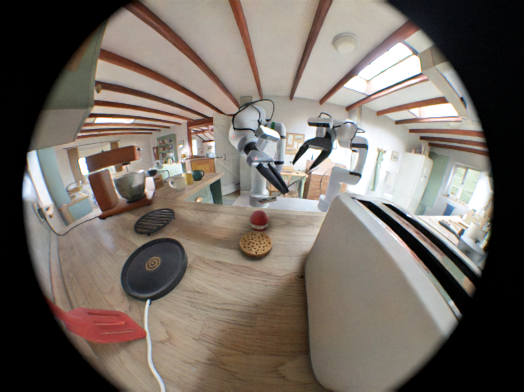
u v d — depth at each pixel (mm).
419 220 74
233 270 225
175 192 647
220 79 1271
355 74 679
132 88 750
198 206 490
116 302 84
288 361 71
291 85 1441
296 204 728
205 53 667
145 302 115
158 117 2271
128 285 120
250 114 293
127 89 688
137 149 380
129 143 2840
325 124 283
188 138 3658
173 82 1032
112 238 221
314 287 142
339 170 513
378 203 122
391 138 1516
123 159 331
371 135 1634
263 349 90
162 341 70
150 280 149
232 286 190
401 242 51
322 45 498
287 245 300
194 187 740
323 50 560
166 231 315
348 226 103
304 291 178
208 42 518
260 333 113
